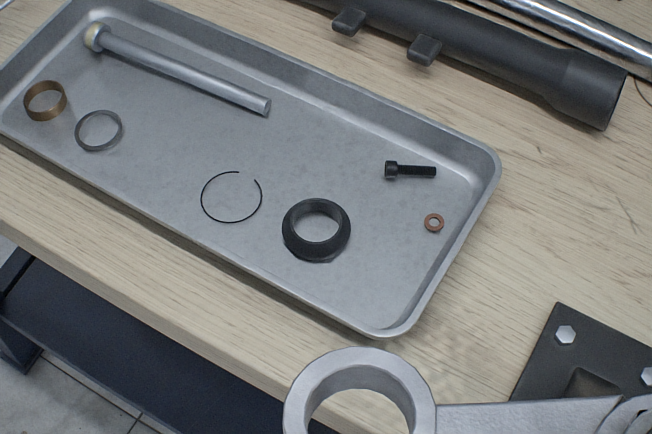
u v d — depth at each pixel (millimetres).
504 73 672
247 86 694
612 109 676
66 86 698
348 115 675
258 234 620
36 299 1263
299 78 679
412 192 638
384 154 657
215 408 1174
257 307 591
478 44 669
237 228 622
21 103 689
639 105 688
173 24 715
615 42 688
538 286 598
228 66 706
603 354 560
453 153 645
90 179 612
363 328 549
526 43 660
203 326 583
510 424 255
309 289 596
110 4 740
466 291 596
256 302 593
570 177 648
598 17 744
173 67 683
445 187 641
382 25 705
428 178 645
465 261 609
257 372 570
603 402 258
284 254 611
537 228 623
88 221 628
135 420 1369
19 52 684
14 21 746
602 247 614
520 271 604
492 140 666
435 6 684
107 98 690
